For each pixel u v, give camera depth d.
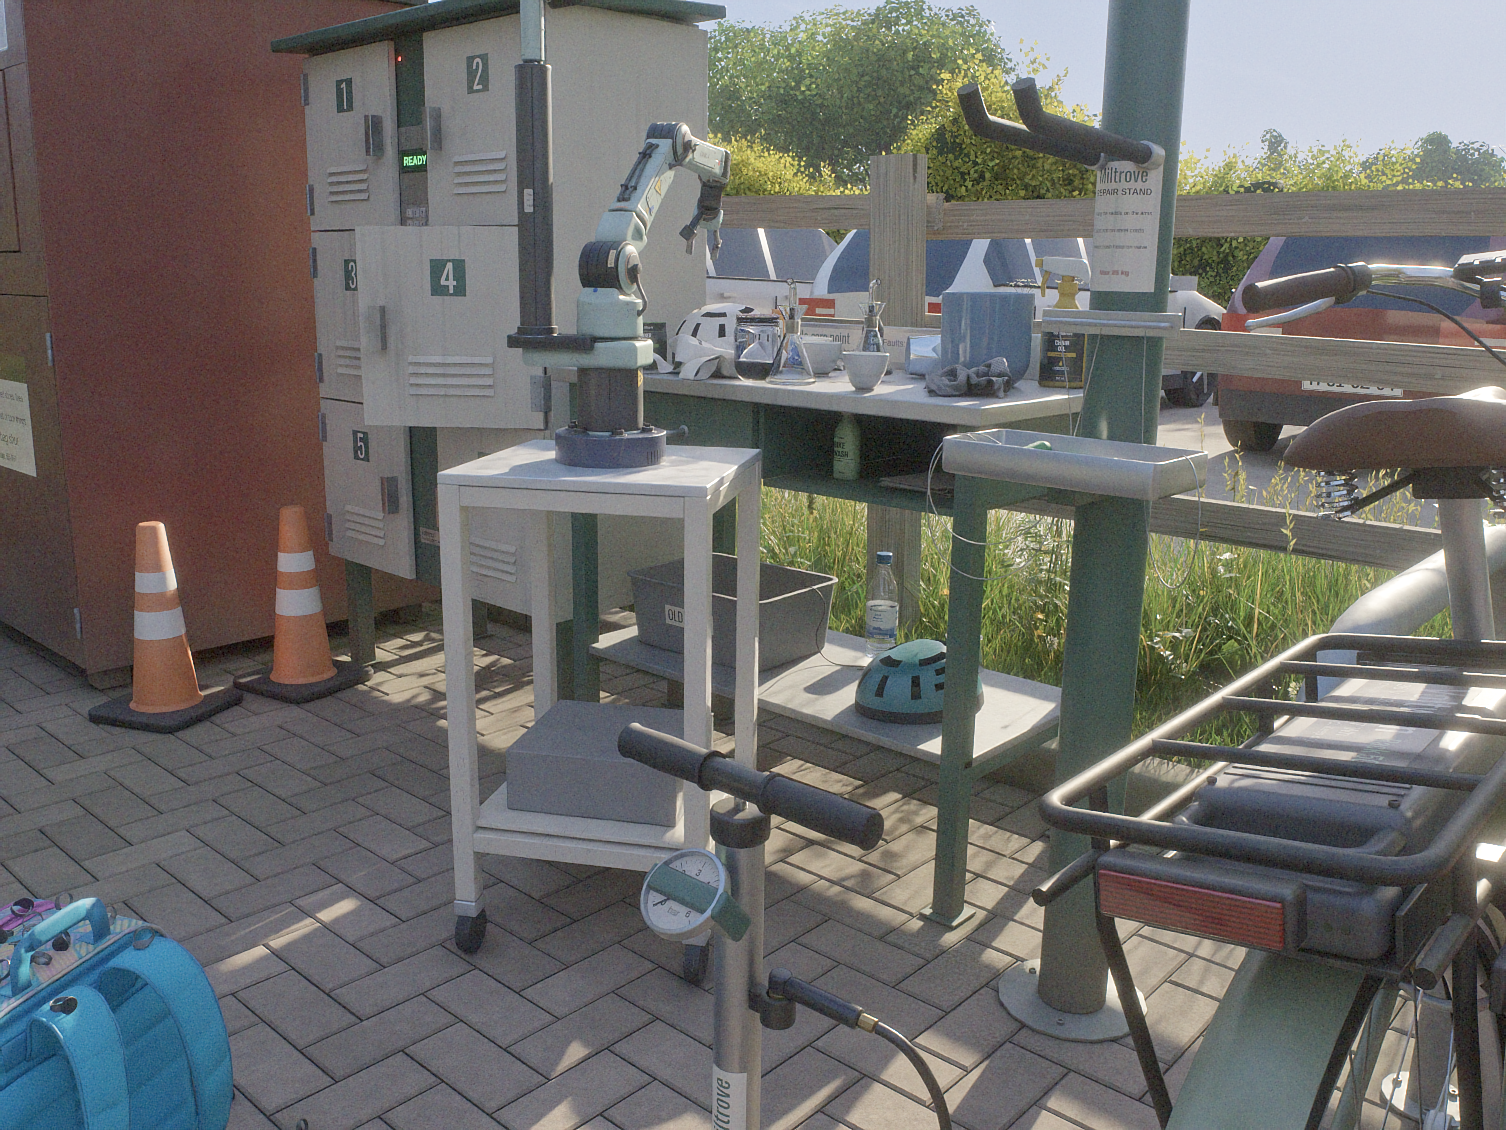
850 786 2.632
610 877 2.221
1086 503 1.592
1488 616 0.887
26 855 2.251
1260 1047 0.597
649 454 1.880
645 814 1.922
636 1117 1.587
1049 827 2.448
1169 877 0.541
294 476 3.398
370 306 2.549
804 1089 1.649
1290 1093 0.576
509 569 2.760
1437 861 0.498
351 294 3.028
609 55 2.575
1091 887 1.765
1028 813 2.510
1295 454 0.835
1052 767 2.578
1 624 3.691
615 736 2.010
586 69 2.538
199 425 3.179
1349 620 1.006
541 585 2.180
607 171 2.622
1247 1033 0.606
